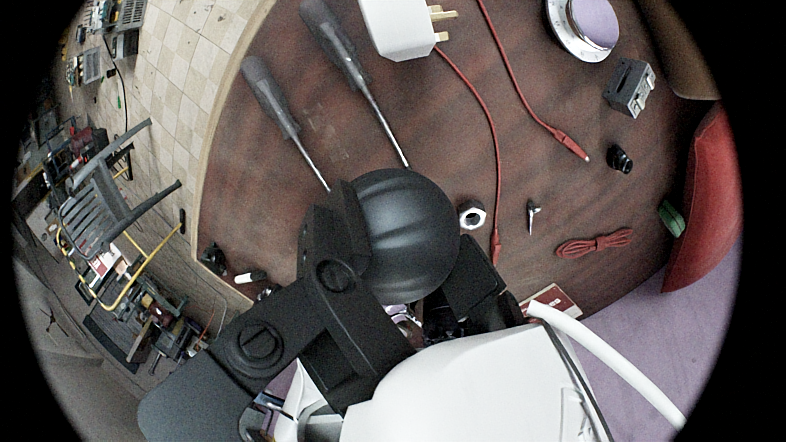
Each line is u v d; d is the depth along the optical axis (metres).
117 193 0.599
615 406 0.157
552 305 0.324
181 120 0.746
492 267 0.100
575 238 0.232
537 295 0.313
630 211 0.179
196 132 0.785
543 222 0.230
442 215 0.086
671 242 0.170
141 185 1.136
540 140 0.172
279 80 0.180
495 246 0.243
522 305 0.332
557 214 0.218
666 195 0.136
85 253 0.535
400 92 0.176
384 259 0.080
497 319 0.091
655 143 0.111
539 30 0.107
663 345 0.130
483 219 0.227
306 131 0.214
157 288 3.295
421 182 0.092
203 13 0.415
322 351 0.051
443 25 0.129
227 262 0.427
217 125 0.219
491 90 0.157
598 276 0.268
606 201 0.186
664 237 0.173
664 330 0.146
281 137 0.221
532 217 0.223
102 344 2.039
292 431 0.292
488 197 0.226
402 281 0.083
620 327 0.265
